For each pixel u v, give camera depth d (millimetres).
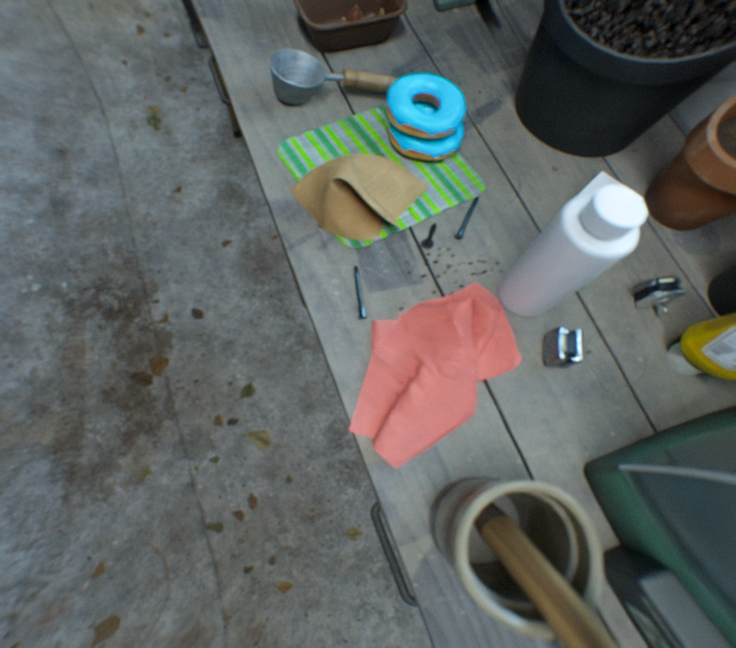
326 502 1164
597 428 435
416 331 450
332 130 548
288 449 1206
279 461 1194
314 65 543
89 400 1216
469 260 496
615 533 394
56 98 1589
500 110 584
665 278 463
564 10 431
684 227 521
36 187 1454
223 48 593
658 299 463
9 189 1443
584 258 334
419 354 425
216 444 1198
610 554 382
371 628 1063
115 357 1266
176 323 1316
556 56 460
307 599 1076
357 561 1116
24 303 1306
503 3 664
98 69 1654
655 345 473
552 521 324
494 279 489
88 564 1080
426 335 444
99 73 1648
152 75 1670
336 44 586
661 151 578
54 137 1531
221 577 1081
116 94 1623
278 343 1314
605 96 457
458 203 520
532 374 452
